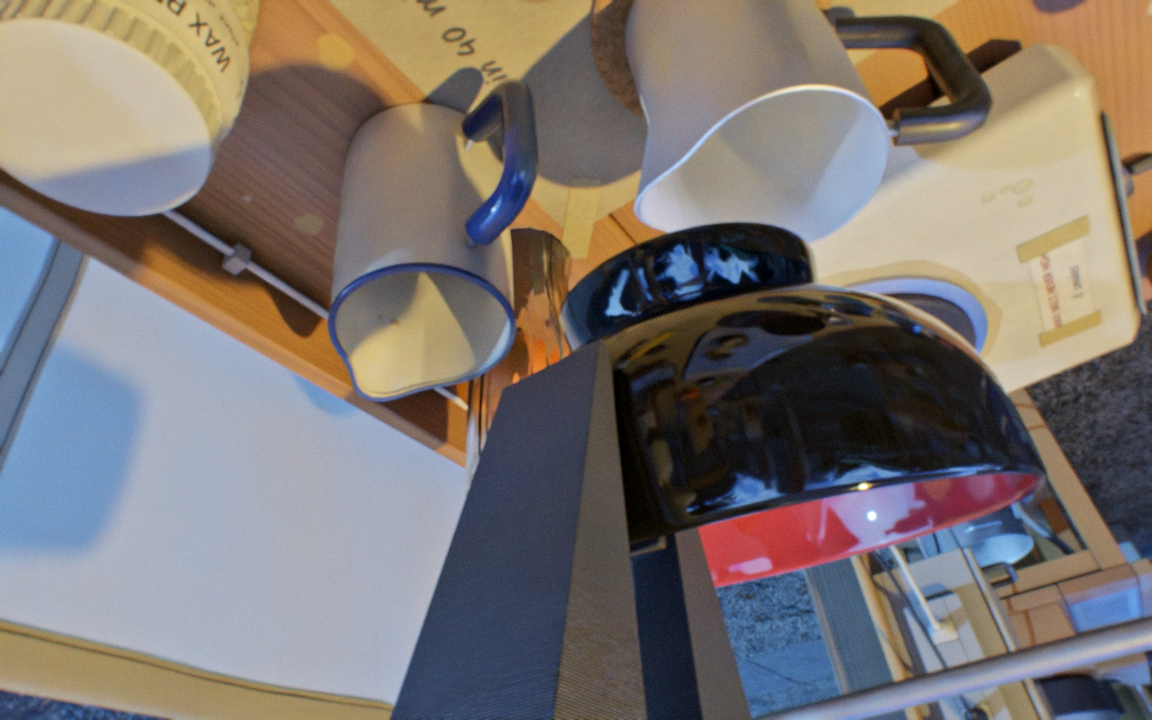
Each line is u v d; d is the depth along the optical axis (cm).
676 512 11.3
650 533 11.4
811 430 11.3
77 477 42.0
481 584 9.9
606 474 10.8
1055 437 248.8
